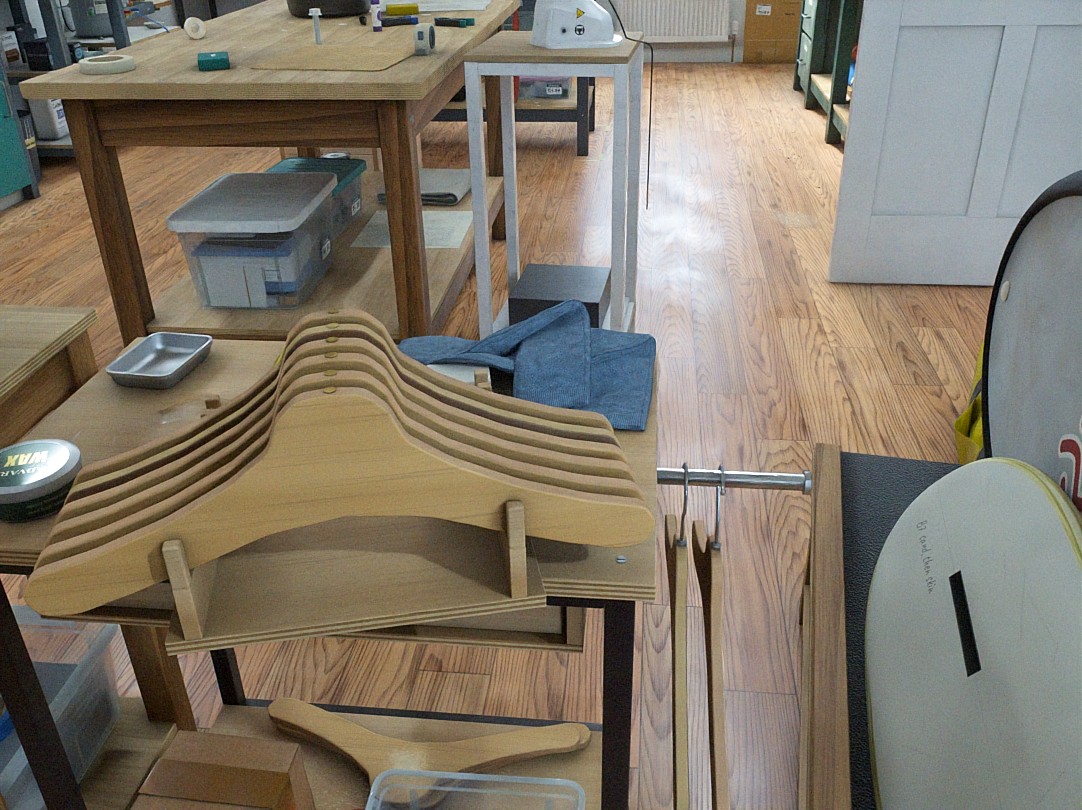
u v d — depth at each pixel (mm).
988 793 892
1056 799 829
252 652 1748
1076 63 2835
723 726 865
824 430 2396
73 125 2187
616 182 2278
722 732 862
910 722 1044
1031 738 896
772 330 2921
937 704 1030
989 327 1637
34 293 3313
